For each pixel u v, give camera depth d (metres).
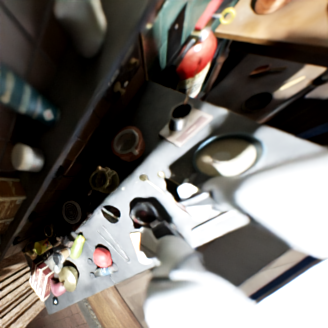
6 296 1.278
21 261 1.483
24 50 0.216
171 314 0.132
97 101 0.221
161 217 0.437
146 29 0.328
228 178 0.220
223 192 0.202
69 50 0.238
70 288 0.625
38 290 0.848
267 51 0.421
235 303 0.111
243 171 0.296
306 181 0.101
